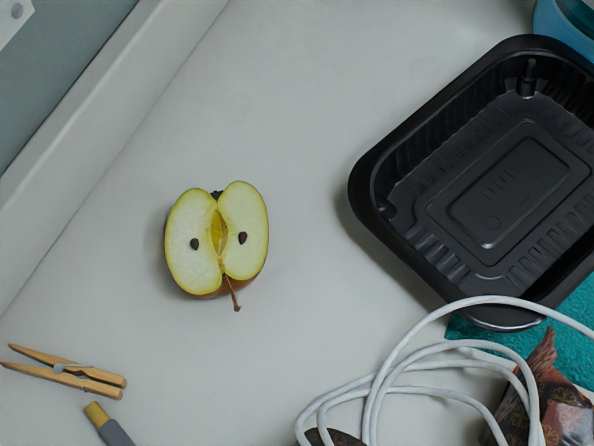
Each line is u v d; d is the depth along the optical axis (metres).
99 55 0.467
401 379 0.446
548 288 0.440
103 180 0.509
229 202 0.466
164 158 0.516
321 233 0.489
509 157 0.507
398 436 0.432
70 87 0.459
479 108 0.522
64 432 0.436
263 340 0.458
